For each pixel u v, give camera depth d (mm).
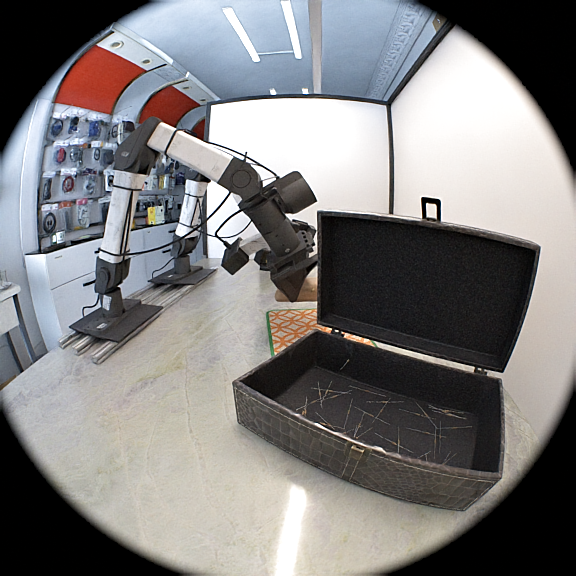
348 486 202
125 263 511
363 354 363
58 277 1019
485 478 108
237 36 1622
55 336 1068
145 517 133
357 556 108
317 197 1174
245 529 148
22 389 229
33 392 239
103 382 334
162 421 285
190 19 1157
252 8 1137
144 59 1139
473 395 259
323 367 415
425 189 735
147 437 250
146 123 366
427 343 326
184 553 103
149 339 498
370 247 352
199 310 665
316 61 675
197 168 417
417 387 316
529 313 266
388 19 1092
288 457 249
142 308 591
